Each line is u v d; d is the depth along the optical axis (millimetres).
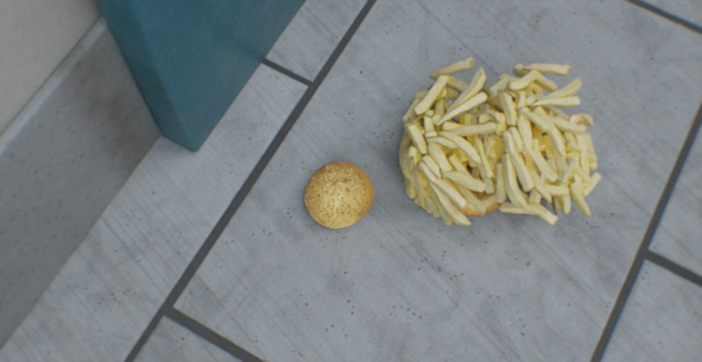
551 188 778
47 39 600
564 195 777
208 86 775
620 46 906
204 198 819
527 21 917
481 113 741
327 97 872
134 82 733
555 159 742
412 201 823
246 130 851
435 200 764
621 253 804
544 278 792
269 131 851
